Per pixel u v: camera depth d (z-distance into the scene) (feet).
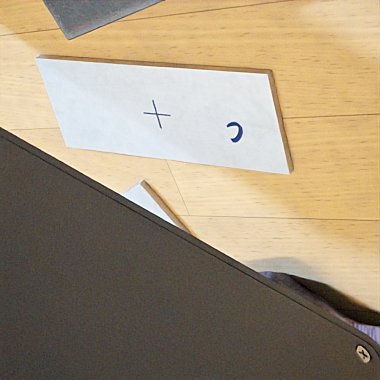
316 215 1.244
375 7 1.039
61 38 1.296
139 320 0.458
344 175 1.186
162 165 1.334
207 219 1.349
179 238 0.514
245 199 1.291
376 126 1.122
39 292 0.429
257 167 1.235
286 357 0.511
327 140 1.169
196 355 0.469
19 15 1.311
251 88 1.169
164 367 0.450
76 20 1.187
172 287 0.487
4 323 0.407
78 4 1.171
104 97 1.302
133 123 1.302
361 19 1.055
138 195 1.377
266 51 1.141
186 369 0.458
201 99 1.218
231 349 0.487
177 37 1.196
